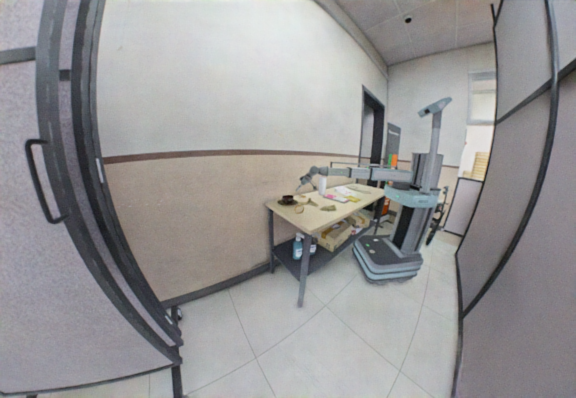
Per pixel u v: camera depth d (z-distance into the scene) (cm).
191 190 72.5
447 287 79.2
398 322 65.4
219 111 71.2
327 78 112.9
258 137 89.5
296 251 97.8
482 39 68.9
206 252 85.0
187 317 70.5
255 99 81.5
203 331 64.0
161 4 35.2
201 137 69.3
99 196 24.0
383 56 169.9
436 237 153.8
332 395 35.8
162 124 56.1
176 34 45.5
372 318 72.4
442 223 165.7
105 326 20.1
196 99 62.3
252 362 51.3
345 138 148.8
